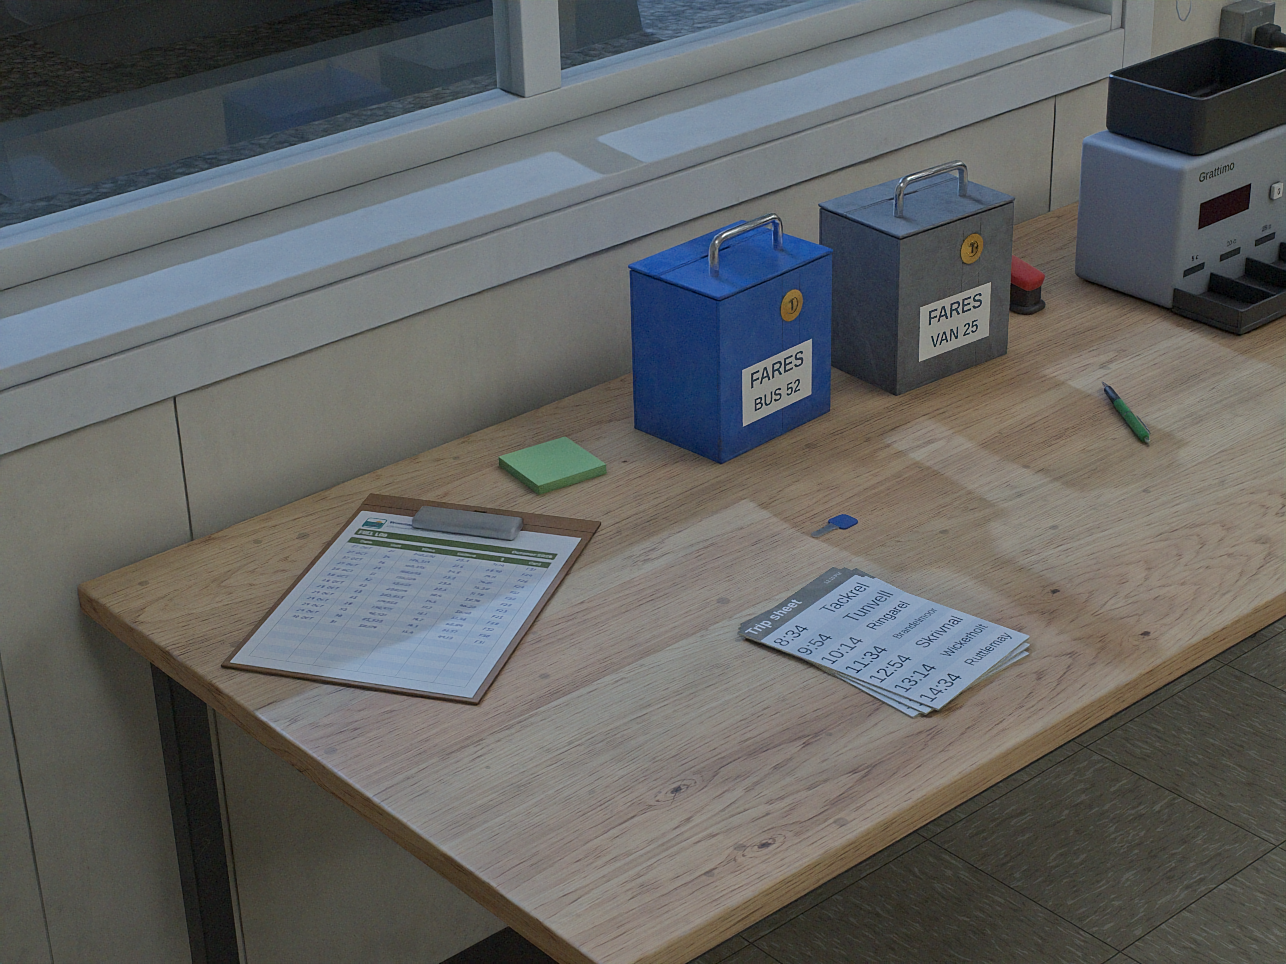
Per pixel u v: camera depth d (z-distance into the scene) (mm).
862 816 1782
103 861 2290
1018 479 2262
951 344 2457
